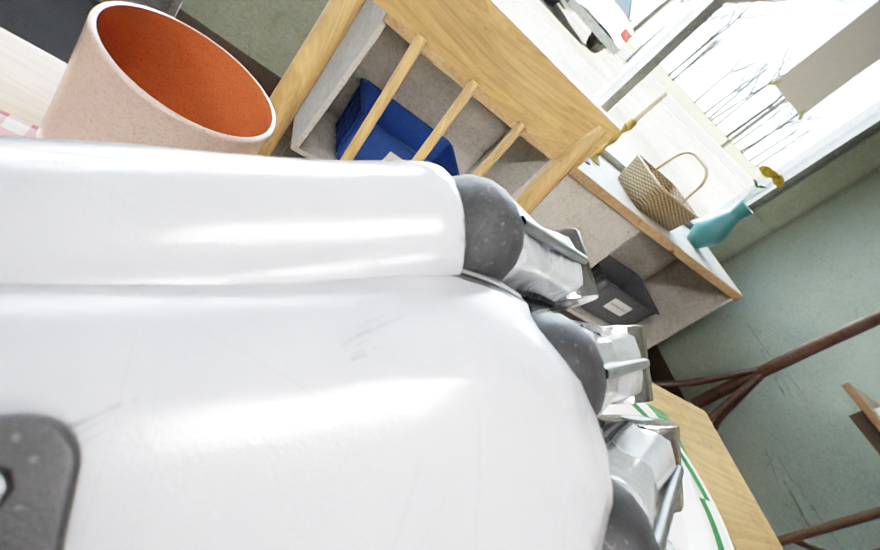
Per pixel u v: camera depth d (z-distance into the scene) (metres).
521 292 0.093
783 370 2.425
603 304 2.471
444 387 0.056
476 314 0.063
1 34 0.315
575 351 0.069
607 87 2.125
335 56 1.683
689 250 2.288
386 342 0.056
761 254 2.696
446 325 0.060
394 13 0.602
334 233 0.061
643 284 2.691
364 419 0.053
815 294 2.458
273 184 0.061
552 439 0.061
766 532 0.614
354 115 1.750
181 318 0.052
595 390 0.069
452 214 0.067
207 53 0.297
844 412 2.223
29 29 1.397
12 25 1.371
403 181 0.066
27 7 1.439
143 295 0.054
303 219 0.060
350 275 0.063
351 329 0.056
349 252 0.062
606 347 0.090
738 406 2.496
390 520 0.052
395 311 0.059
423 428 0.055
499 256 0.072
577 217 2.009
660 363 2.843
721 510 0.572
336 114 1.975
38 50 0.325
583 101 0.693
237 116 0.310
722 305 2.489
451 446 0.056
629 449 0.105
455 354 0.058
